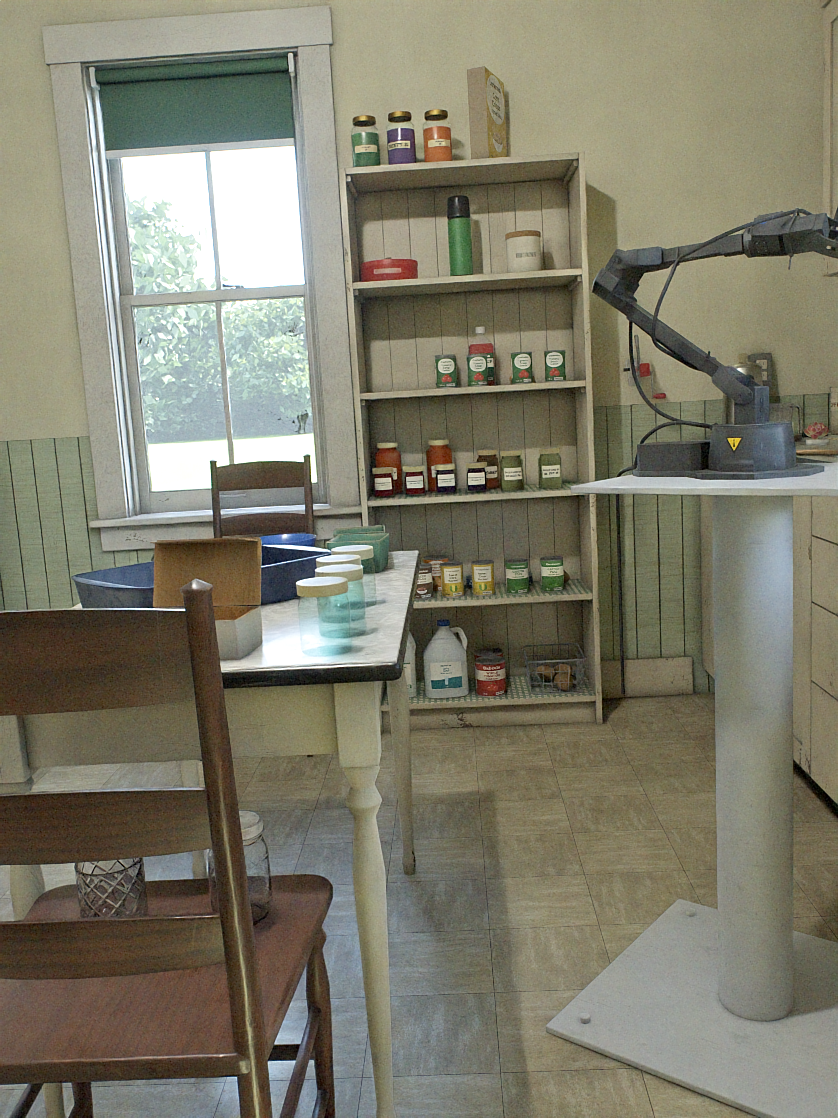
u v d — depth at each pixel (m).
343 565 1.518
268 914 1.310
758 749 1.658
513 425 3.522
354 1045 1.752
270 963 1.193
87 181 3.425
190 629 0.908
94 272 3.472
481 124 3.156
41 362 3.545
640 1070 1.644
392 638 1.460
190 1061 1.028
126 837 0.959
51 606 3.682
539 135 3.380
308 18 3.321
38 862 0.963
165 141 3.444
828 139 2.944
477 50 3.344
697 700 3.577
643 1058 1.654
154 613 0.902
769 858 1.686
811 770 2.542
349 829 2.653
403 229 3.430
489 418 3.521
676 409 3.508
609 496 3.564
